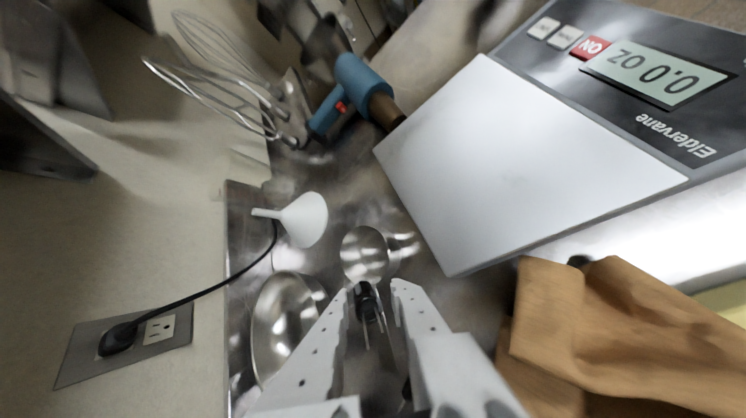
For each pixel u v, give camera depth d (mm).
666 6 708
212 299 337
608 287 132
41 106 306
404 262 246
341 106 338
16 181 247
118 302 256
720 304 107
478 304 190
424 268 229
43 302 215
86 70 304
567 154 129
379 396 232
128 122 396
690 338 102
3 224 223
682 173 101
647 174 107
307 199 365
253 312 321
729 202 122
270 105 697
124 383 226
